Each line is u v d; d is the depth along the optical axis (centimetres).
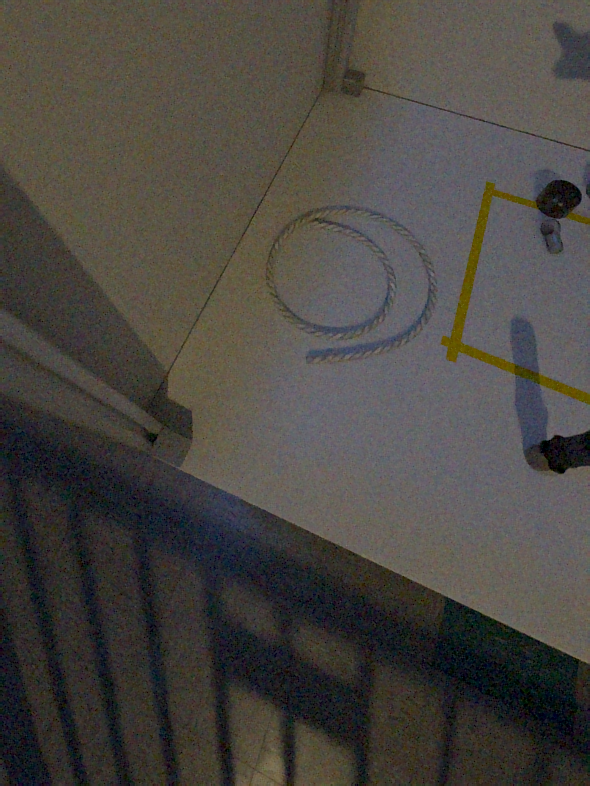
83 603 102.8
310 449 44.7
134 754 90.9
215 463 43.9
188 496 113.7
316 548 108.7
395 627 101.5
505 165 63.1
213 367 48.6
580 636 37.8
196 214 40.3
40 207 21.7
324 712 94.4
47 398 22.8
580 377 48.6
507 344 50.3
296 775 89.7
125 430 34.5
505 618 38.3
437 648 99.7
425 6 57.1
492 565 40.1
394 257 55.6
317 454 44.4
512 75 60.1
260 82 43.9
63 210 23.4
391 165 62.9
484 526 41.6
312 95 65.7
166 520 111.1
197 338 50.1
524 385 48.1
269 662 98.2
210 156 38.8
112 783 88.8
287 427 45.7
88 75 21.7
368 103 68.9
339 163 62.9
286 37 46.4
